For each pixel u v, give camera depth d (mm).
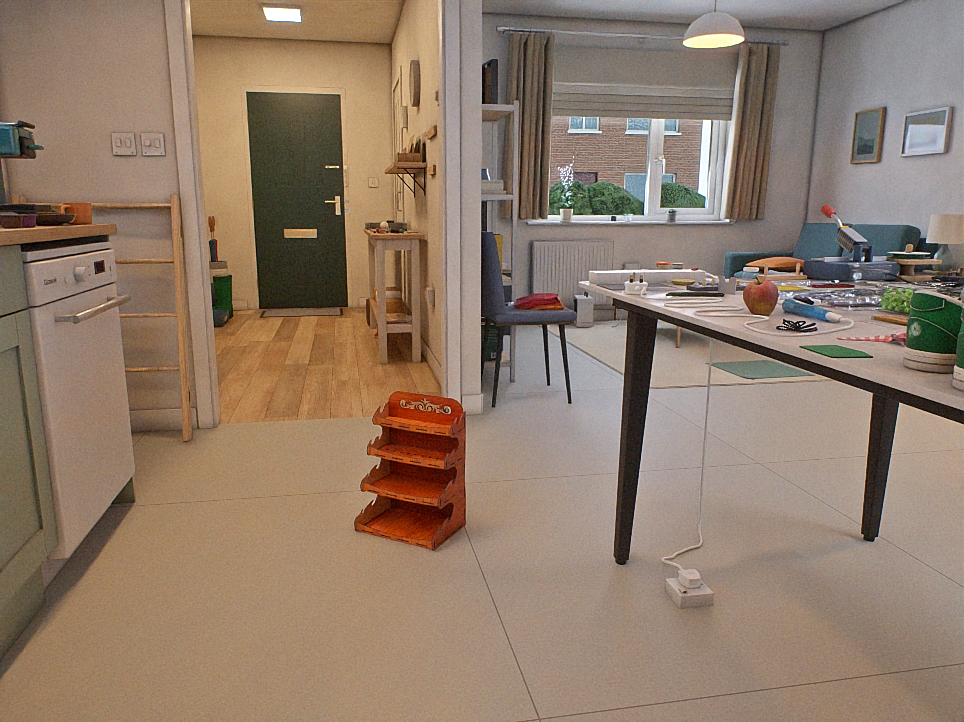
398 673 1482
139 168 2888
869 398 3669
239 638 1602
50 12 2722
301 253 6830
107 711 1368
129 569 1908
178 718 1350
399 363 4481
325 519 2219
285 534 2116
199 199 2953
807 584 1840
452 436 2050
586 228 6064
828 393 3768
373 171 6800
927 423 3239
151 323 3017
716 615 1698
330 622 1665
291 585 1829
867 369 843
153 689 1431
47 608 1721
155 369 2896
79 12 2739
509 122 5598
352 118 6668
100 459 1993
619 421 3258
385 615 1694
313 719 1348
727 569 1916
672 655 1544
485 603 1747
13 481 1520
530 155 5700
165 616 1688
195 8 5453
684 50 5910
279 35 6291
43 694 1416
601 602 1753
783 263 5642
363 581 1849
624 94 5849
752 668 1501
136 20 2780
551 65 5531
